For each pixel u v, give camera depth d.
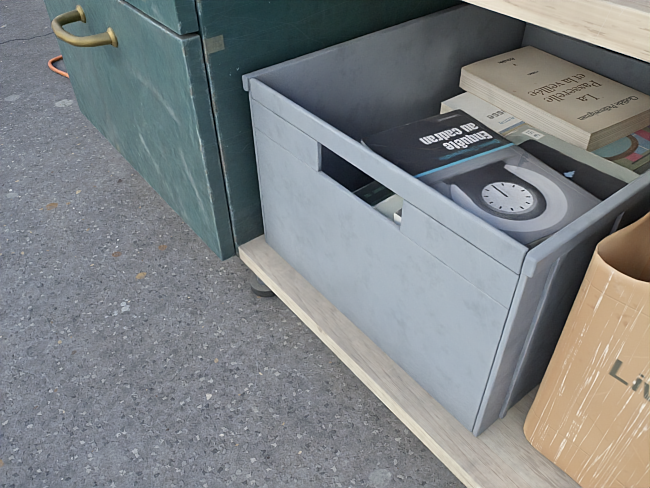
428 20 0.608
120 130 0.752
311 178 0.489
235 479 0.551
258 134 0.536
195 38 0.474
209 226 0.617
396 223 0.438
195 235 0.832
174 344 0.679
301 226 0.545
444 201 0.362
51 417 0.607
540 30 0.710
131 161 0.775
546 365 0.471
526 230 0.385
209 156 0.547
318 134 0.450
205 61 0.491
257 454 0.571
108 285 0.757
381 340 0.512
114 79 0.673
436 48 0.641
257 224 0.635
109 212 0.878
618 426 0.361
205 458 0.568
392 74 0.618
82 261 0.794
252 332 0.691
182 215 0.685
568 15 0.245
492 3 0.273
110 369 0.653
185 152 0.578
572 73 0.657
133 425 0.598
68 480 0.554
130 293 0.745
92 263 0.790
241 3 0.481
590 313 0.339
